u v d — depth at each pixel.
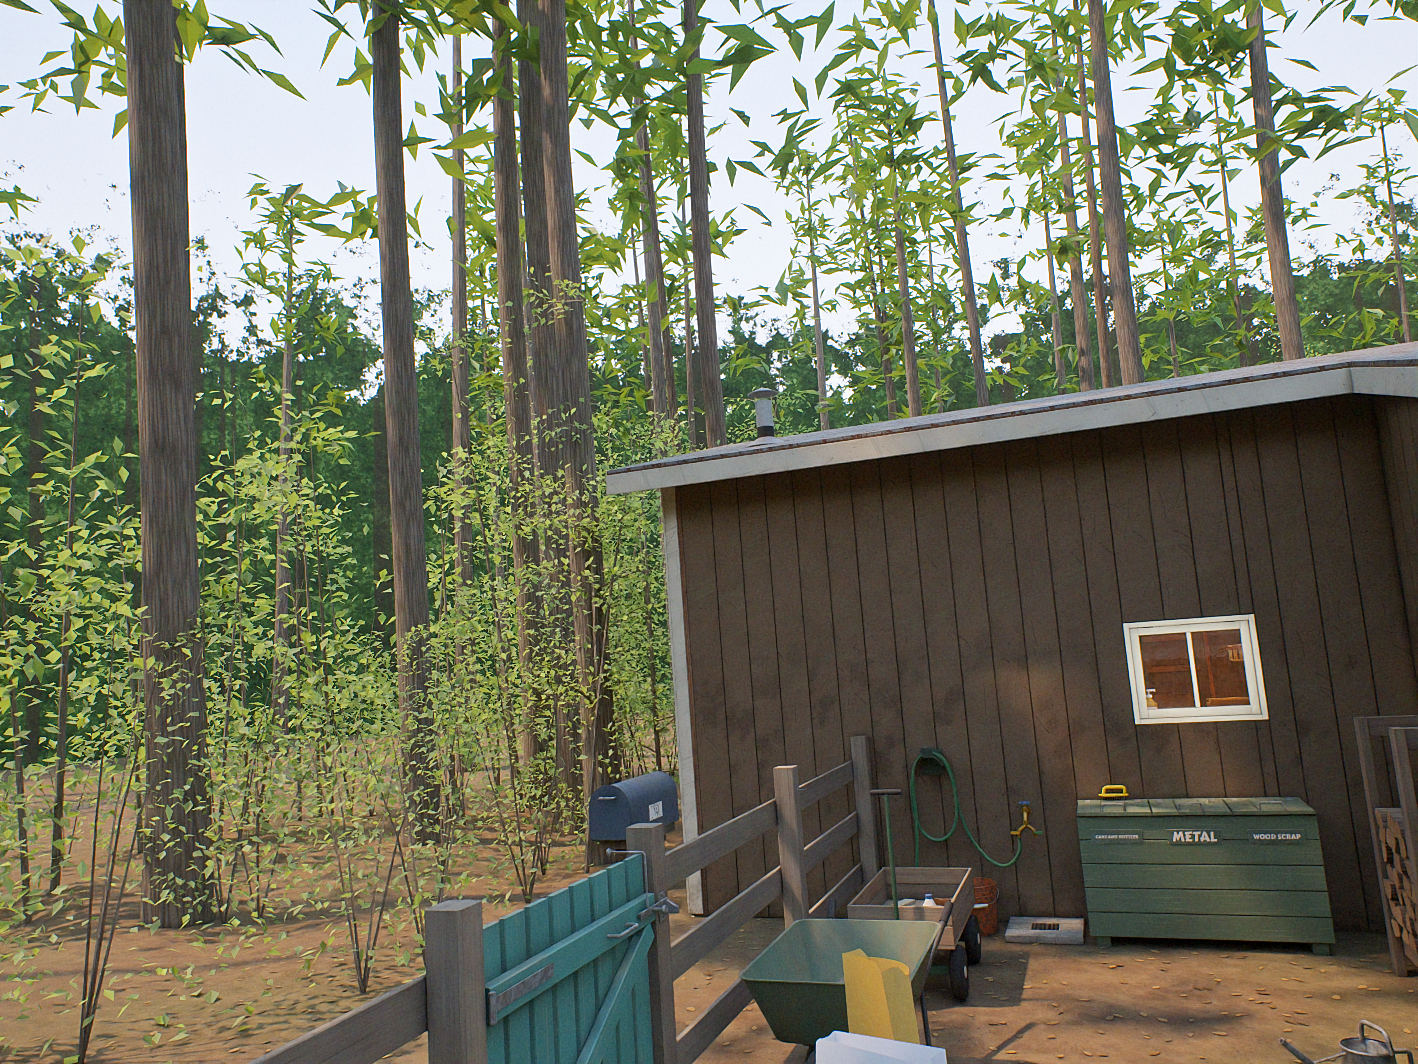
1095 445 6.318
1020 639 6.369
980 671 6.435
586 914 3.004
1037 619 6.344
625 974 3.121
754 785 6.883
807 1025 3.608
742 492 7.103
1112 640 6.183
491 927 2.551
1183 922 5.499
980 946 5.555
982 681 6.426
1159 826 5.579
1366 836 5.649
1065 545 6.326
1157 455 6.190
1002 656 6.397
